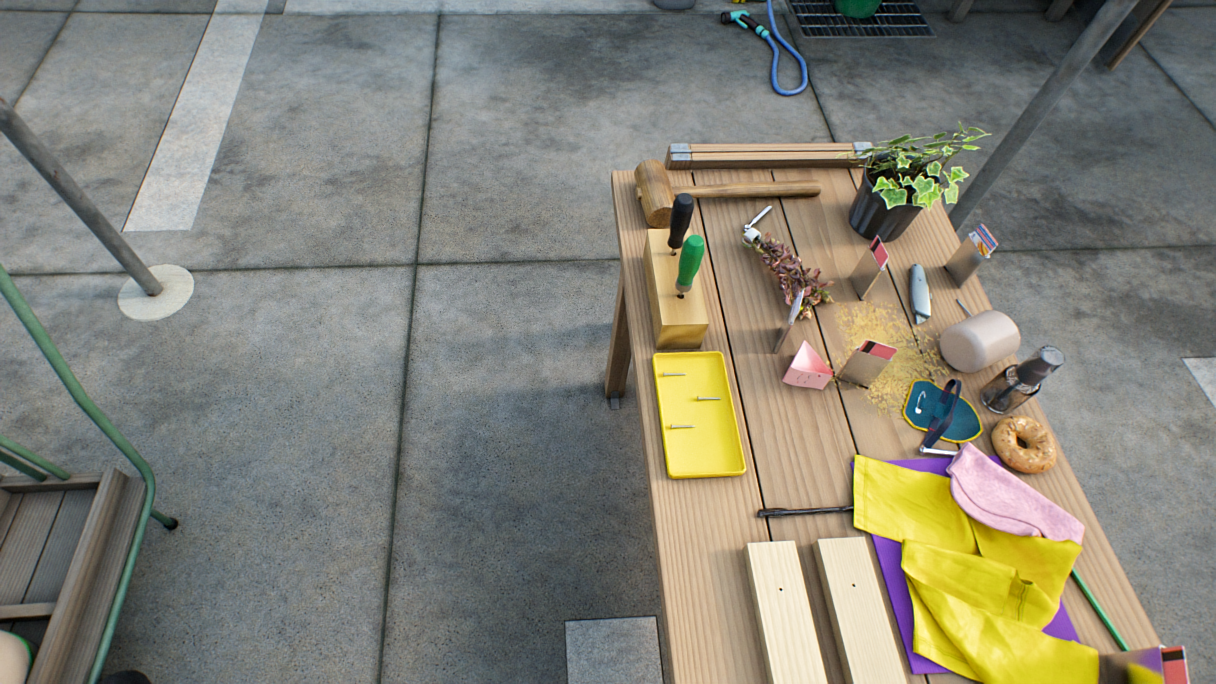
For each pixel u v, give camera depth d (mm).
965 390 1012
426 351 1907
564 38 2750
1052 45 2833
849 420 978
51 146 2311
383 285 2030
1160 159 2456
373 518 1642
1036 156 2447
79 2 2775
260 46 2659
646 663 1484
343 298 1999
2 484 1411
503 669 1469
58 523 1414
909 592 843
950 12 2903
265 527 1621
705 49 2741
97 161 2280
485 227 2169
